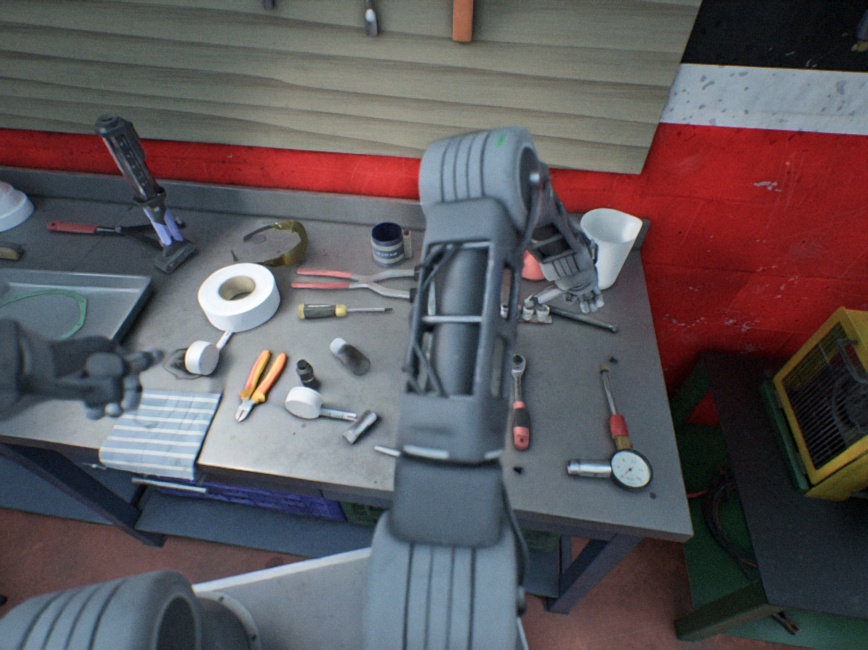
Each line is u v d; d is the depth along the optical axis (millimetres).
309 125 1062
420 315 421
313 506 1360
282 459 828
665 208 1105
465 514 364
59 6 947
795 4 787
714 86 897
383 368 952
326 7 878
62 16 961
